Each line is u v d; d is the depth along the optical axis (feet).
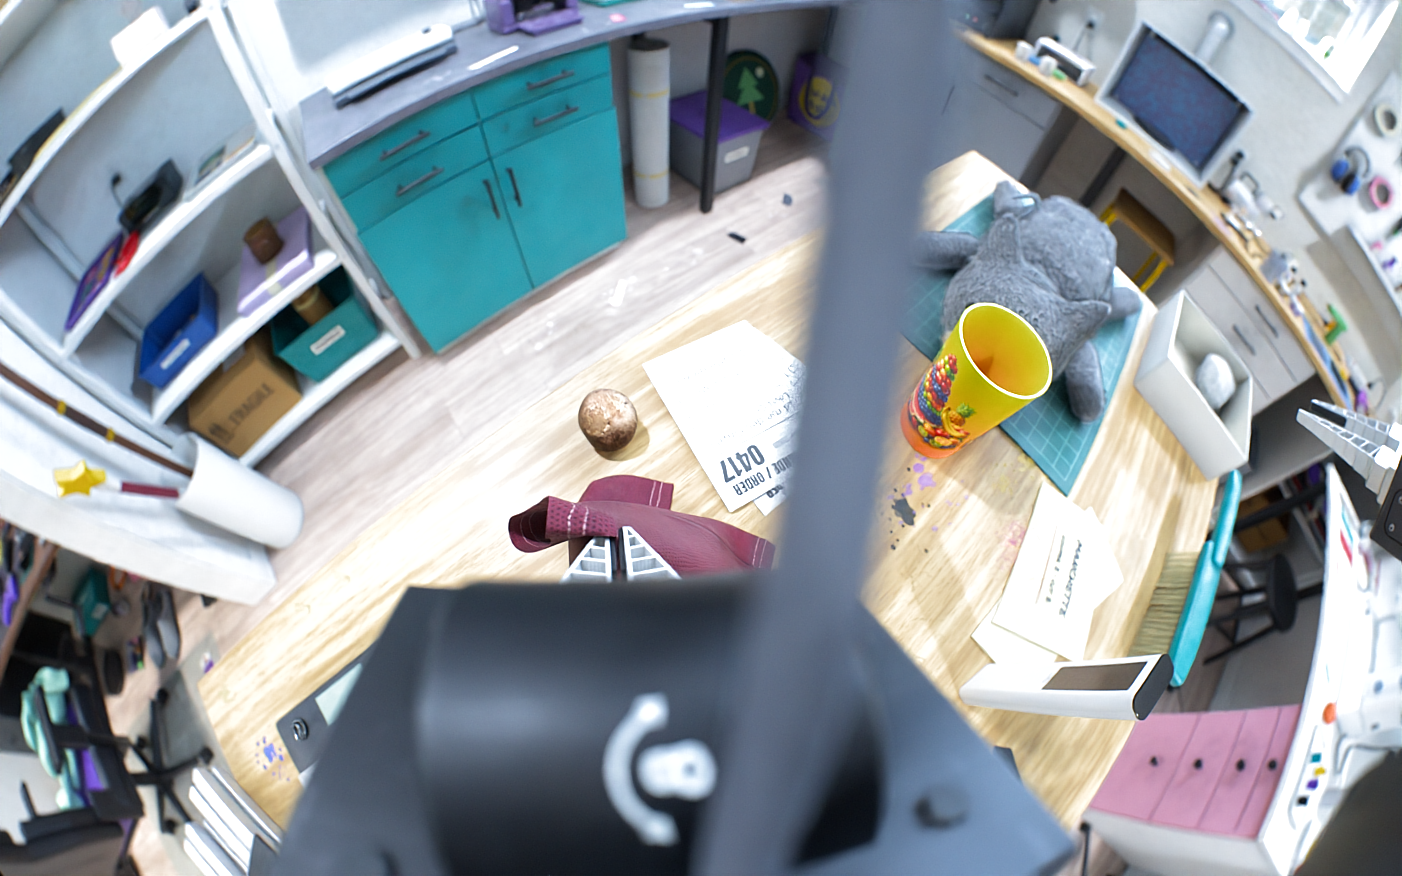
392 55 2.364
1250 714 1.761
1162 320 1.584
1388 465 0.231
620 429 1.136
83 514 1.107
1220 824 1.250
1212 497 1.297
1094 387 1.288
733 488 1.176
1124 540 1.194
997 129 4.165
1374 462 0.261
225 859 0.398
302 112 2.404
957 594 1.101
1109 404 1.426
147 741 1.836
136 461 1.919
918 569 1.127
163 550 1.903
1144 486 1.292
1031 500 1.237
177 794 1.699
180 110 1.580
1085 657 1.020
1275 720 1.456
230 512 2.637
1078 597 1.096
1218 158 2.648
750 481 1.188
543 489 1.145
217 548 2.654
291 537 3.459
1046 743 0.909
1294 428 3.091
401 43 2.426
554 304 5.047
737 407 1.279
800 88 6.716
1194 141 3.112
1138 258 4.912
